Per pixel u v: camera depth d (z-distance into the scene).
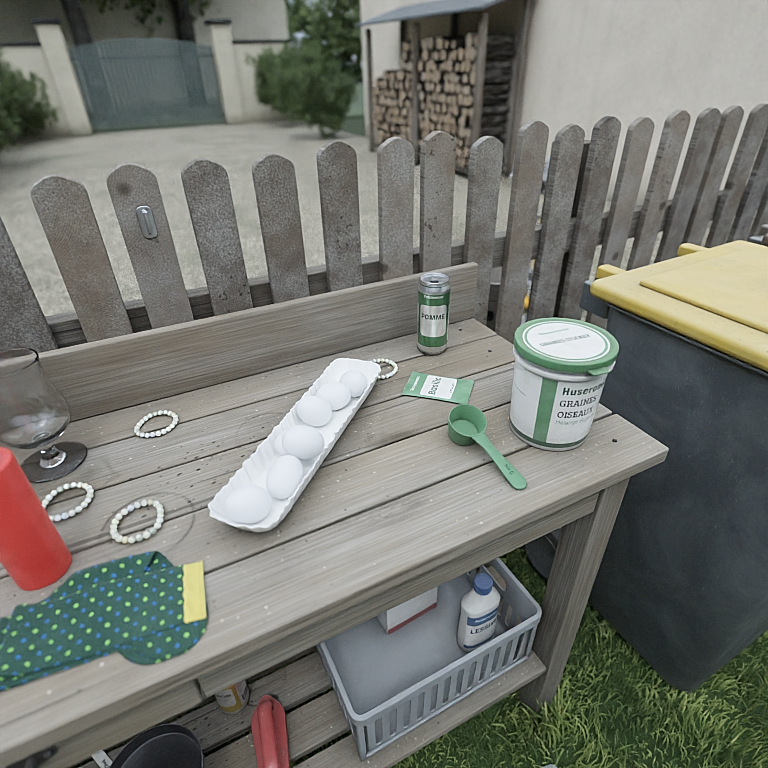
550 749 1.096
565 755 1.086
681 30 4.001
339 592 0.526
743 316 0.793
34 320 0.791
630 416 1.015
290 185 0.867
